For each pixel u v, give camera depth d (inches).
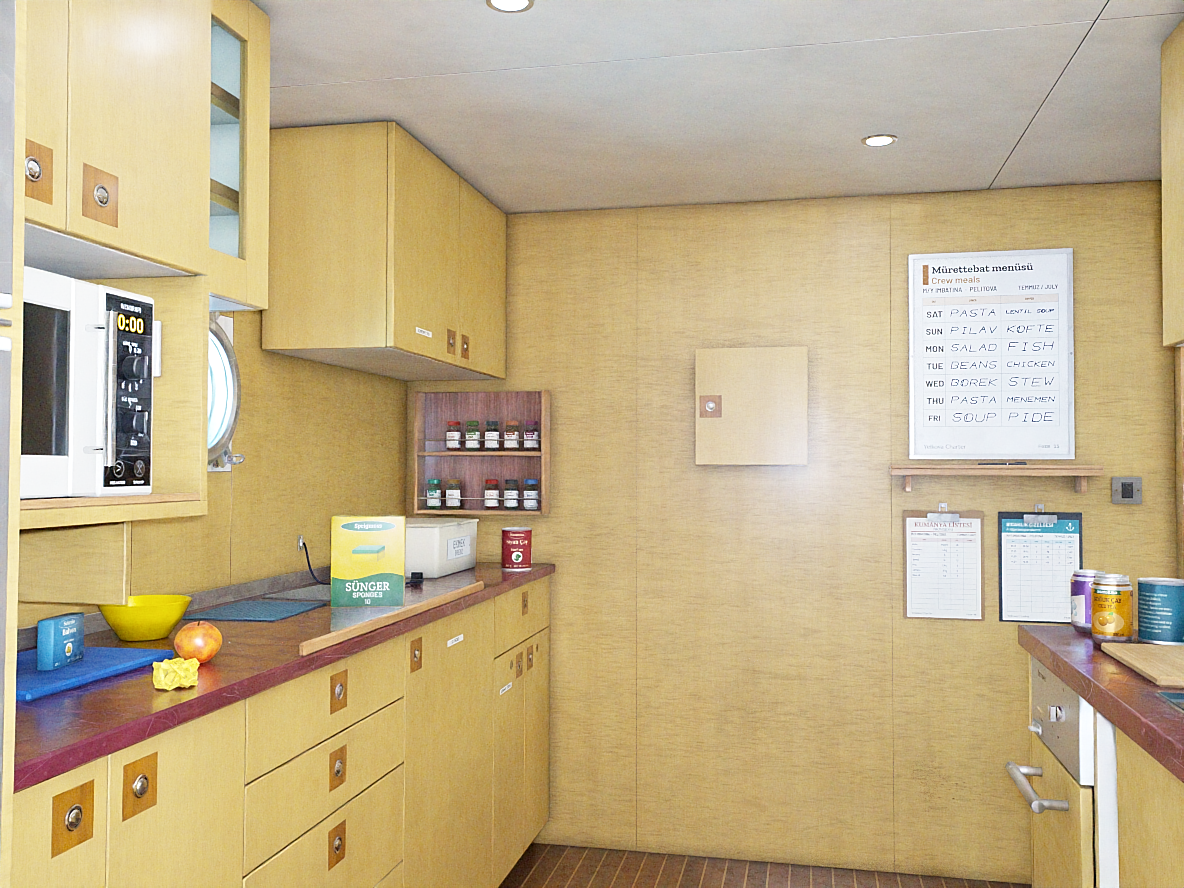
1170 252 78.61
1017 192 122.00
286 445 105.60
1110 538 118.88
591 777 130.56
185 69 60.13
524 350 133.92
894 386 124.25
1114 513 118.87
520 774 118.47
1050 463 120.42
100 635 75.42
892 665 123.46
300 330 99.74
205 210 61.99
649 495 130.02
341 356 106.59
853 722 124.17
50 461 49.63
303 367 109.18
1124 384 119.03
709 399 125.11
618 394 131.20
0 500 33.43
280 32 79.06
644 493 130.16
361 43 80.99
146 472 56.65
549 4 74.06
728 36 79.46
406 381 136.95
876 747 123.54
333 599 90.30
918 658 122.83
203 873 56.86
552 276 133.42
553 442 132.78
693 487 128.90
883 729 123.44
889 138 103.27
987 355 121.87
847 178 118.19
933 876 121.73
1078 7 74.63
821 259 126.44
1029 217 121.64
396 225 98.66
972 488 122.11
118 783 49.93
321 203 99.65
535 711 124.97
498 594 107.90
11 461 35.99
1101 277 119.85
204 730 56.93
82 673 58.83
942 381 122.83
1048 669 74.81
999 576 121.08
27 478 48.19
